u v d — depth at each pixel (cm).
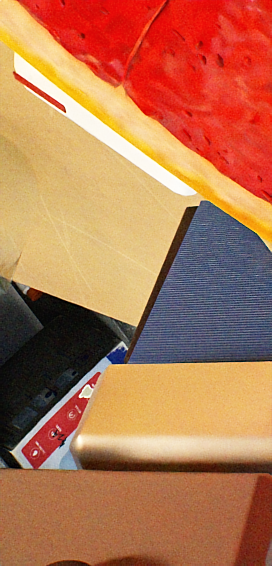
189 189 17.8
